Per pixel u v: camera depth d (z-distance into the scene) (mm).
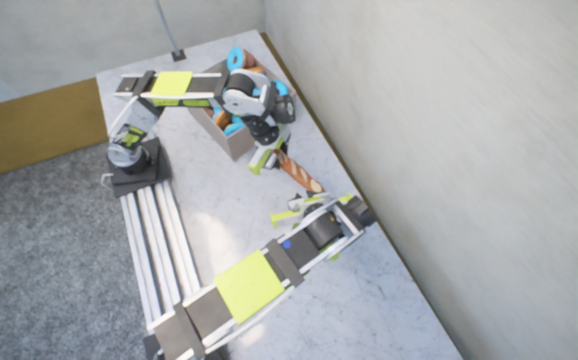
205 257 854
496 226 652
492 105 554
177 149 1029
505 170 579
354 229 451
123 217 1742
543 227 548
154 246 826
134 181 900
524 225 584
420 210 910
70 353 1411
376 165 1072
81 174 1872
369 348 754
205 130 1068
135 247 824
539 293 610
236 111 555
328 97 1252
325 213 433
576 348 575
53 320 1477
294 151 1036
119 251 1647
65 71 1477
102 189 1825
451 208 771
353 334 768
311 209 540
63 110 1657
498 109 546
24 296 1526
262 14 1670
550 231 538
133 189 902
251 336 761
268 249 400
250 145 1015
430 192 830
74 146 1912
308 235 427
